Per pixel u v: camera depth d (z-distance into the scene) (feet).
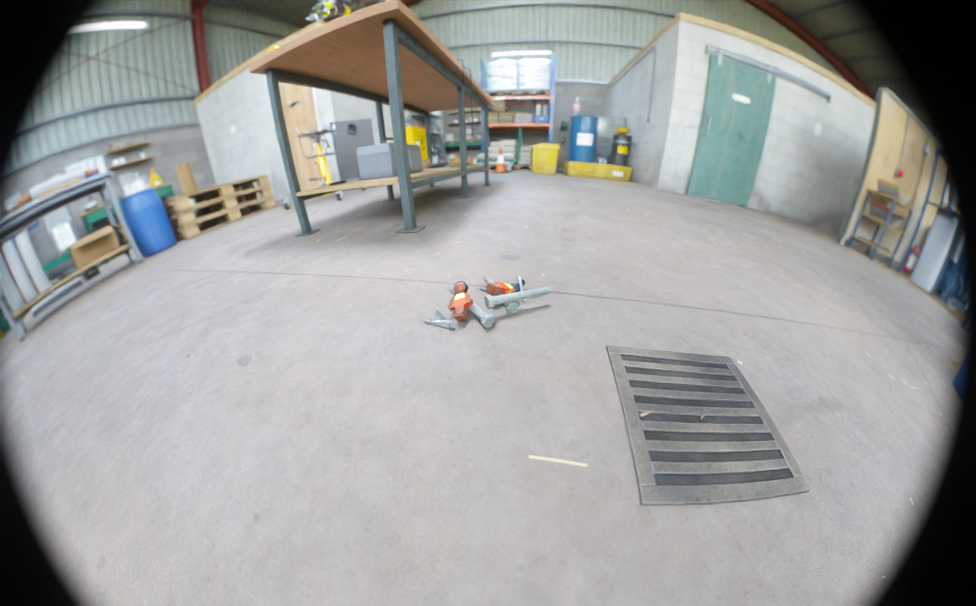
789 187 8.073
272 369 1.185
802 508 0.446
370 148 3.535
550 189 7.410
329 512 0.646
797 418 0.741
